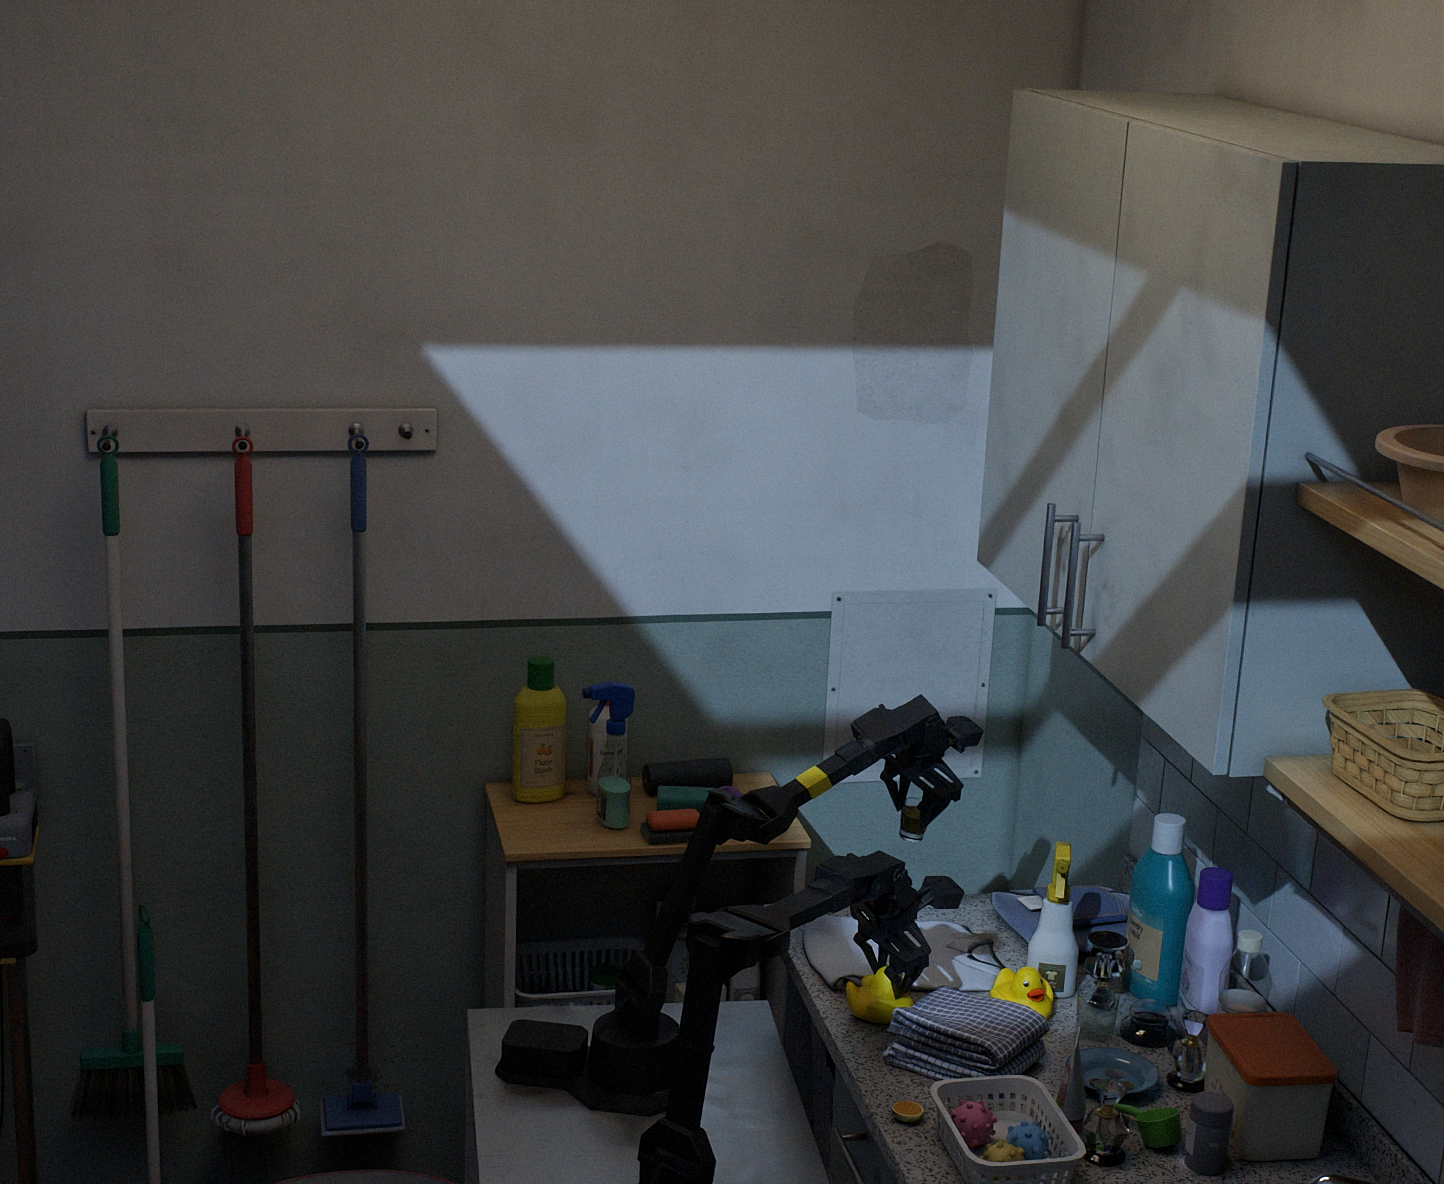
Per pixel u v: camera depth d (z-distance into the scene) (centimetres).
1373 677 259.8
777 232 377.3
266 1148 408.9
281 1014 401.5
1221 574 256.0
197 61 350.1
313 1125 409.4
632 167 369.0
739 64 367.5
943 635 405.6
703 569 392.7
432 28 355.9
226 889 392.2
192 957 394.8
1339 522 240.9
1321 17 294.3
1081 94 314.6
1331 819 244.2
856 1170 293.8
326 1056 405.8
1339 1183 242.2
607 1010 350.1
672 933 323.2
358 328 367.7
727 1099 325.7
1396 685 260.8
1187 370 263.9
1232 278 251.3
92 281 356.8
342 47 353.9
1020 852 417.0
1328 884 295.4
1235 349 251.0
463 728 392.3
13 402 359.9
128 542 370.5
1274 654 256.2
